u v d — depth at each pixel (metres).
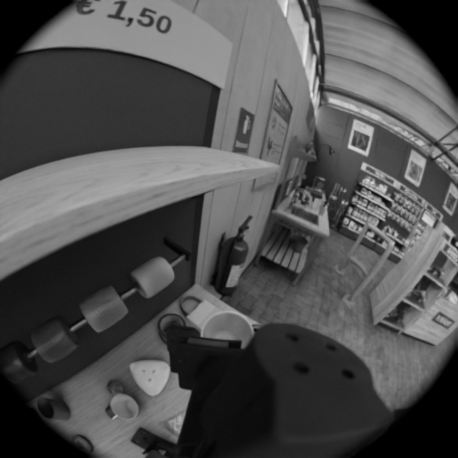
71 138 0.146
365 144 2.767
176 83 0.242
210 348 0.118
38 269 0.149
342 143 3.191
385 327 1.169
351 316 1.471
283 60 0.607
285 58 0.612
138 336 0.455
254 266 2.201
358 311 1.530
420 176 1.883
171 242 0.419
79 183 0.073
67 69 0.075
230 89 0.441
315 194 2.766
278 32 0.416
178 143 0.335
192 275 0.688
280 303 1.681
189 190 0.115
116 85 0.157
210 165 0.157
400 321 1.073
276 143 1.047
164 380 0.310
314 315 1.531
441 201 1.459
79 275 0.235
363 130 2.646
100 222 0.065
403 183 2.357
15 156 0.075
